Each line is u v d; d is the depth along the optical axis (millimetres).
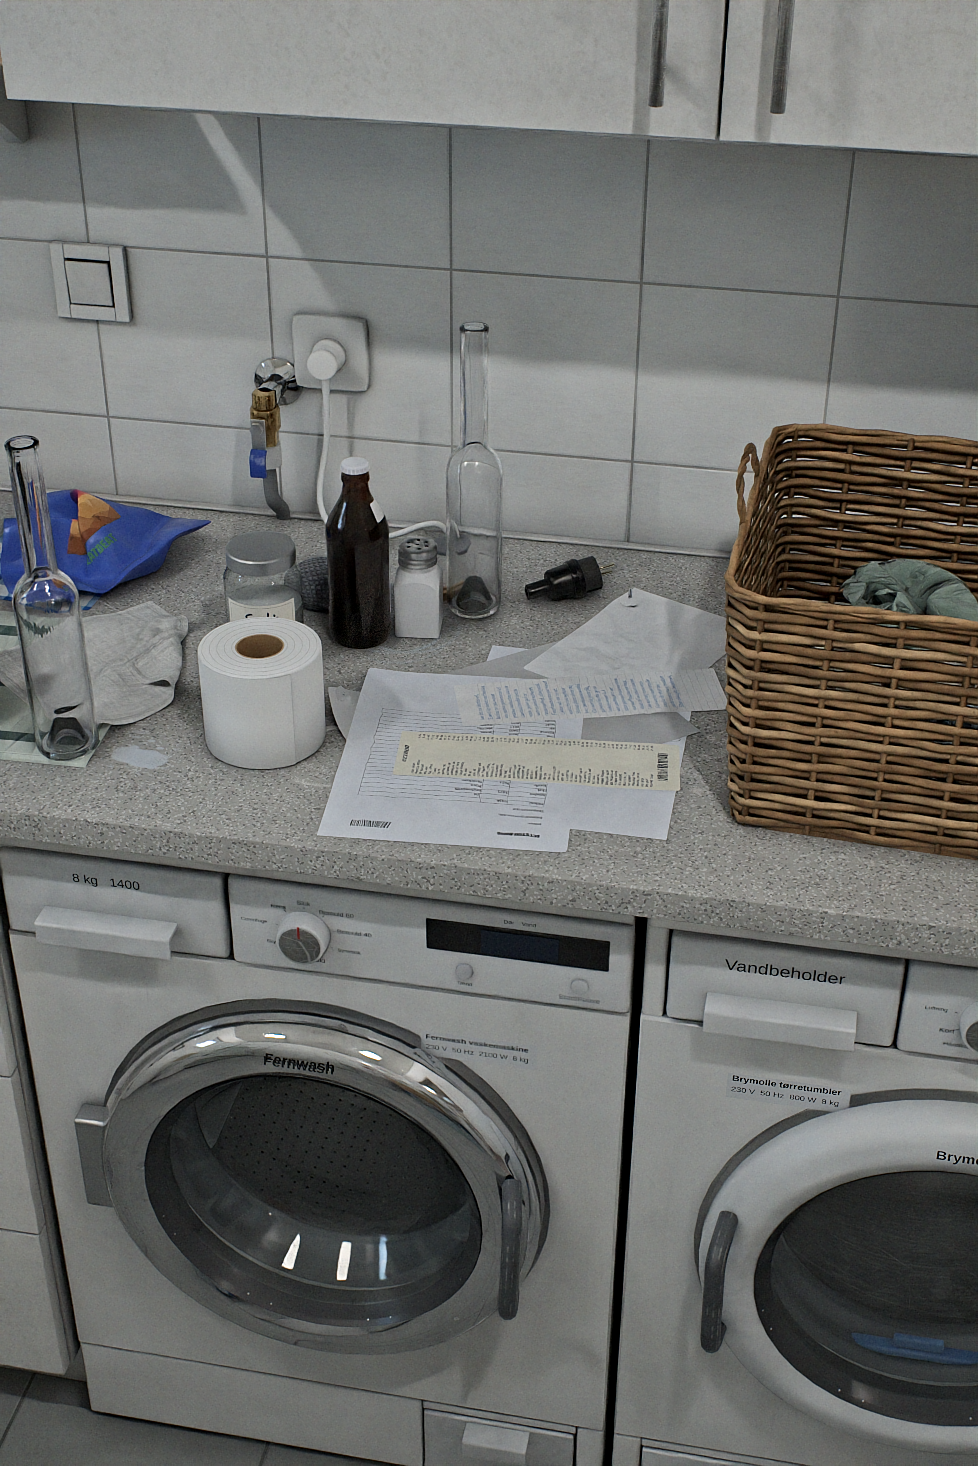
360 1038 1709
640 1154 1753
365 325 1980
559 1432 1999
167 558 2031
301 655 1663
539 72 1468
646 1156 1753
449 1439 2036
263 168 1918
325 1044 1705
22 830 1635
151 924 1705
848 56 1417
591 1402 1958
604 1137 1750
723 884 1542
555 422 2005
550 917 1623
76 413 2113
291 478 2104
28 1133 1898
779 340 1908
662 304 1912
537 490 2052
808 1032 1597
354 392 2032
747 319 1903
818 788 1563
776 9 1409
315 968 1703
